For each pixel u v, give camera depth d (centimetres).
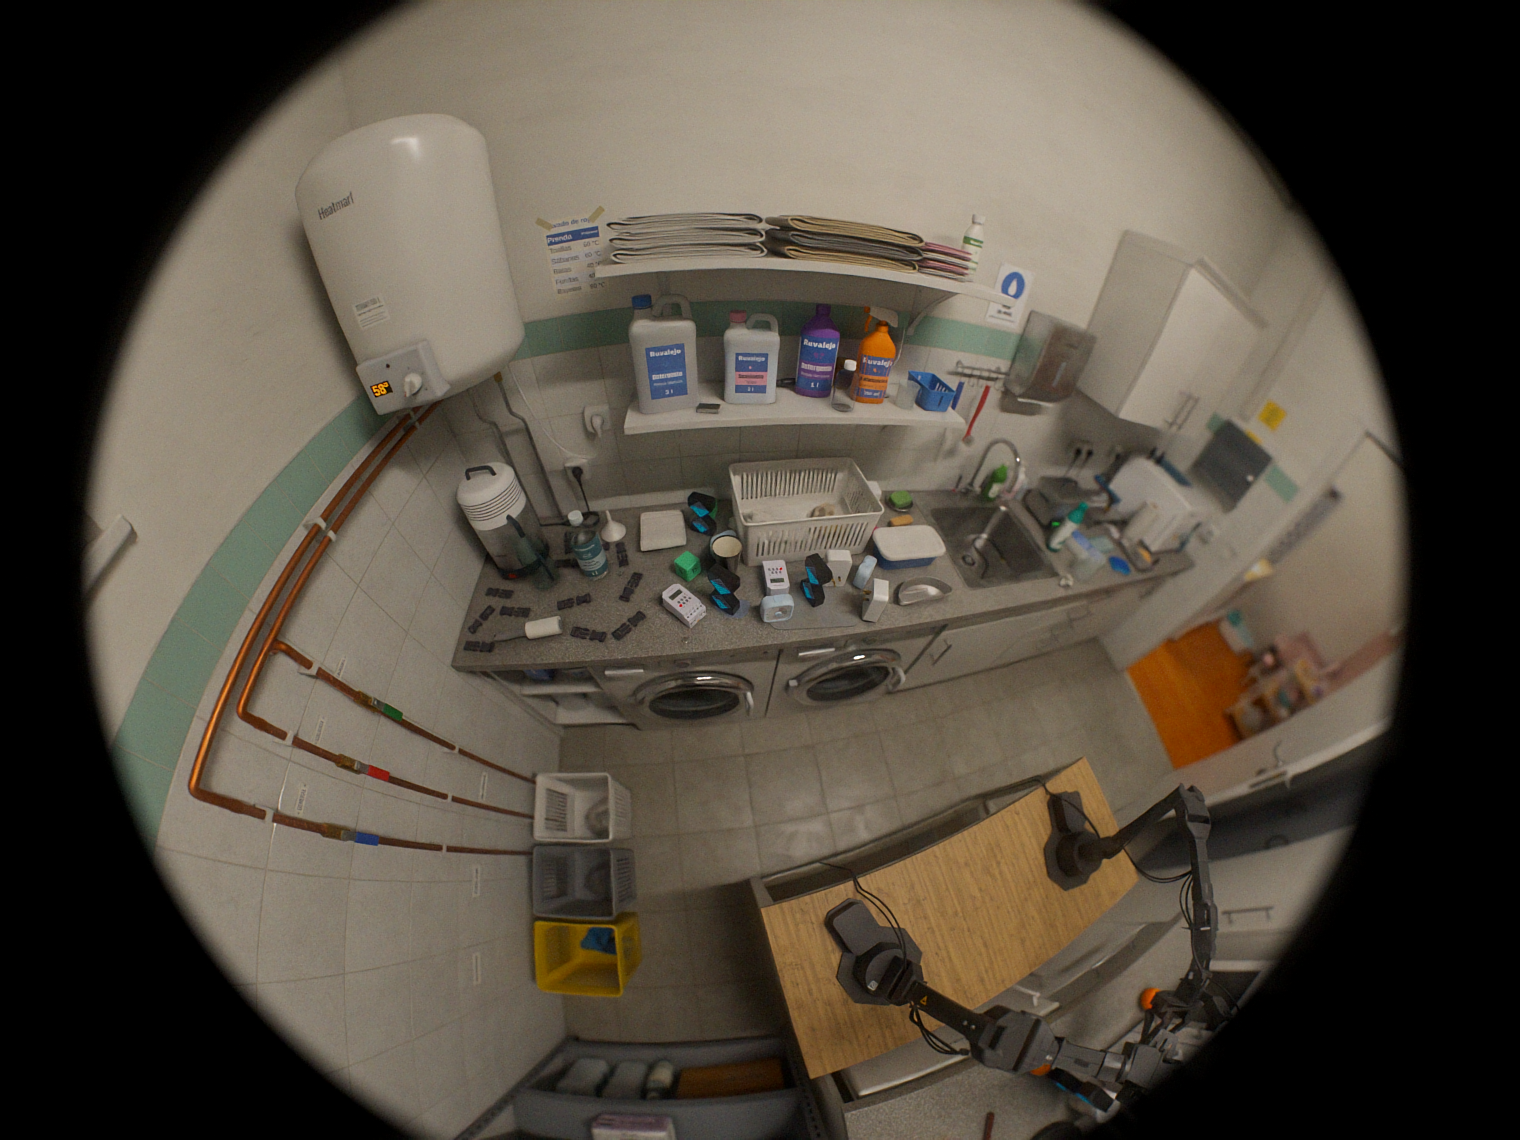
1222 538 112.7
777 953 62.6
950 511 145.0
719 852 135.7
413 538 81.7
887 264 62.7
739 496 132.5
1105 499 148.7
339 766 43.6
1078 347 89.0
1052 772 99.2
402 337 45.7
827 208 69.8
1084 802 79.7
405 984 35.8
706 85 44.5
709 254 58.6
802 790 154.2
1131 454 135.8
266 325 30.1
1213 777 83.9
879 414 94.9
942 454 127.2
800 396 99.4
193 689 20.3
